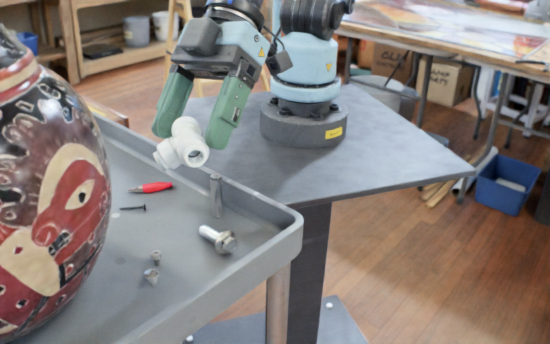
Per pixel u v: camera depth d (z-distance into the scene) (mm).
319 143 771
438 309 1477
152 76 3572
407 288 1567
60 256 289
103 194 336
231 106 459
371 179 689
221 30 474
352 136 823
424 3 2514
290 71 743
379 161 741
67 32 3198
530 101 2430
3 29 291
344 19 1881
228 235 449
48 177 272
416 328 1402
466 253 1744
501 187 1960
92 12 3997
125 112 2894
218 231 489
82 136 312
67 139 293
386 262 1690
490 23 2077
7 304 265
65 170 286
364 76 2508
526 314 1448
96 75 3586
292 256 462
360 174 701
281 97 763
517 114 2770
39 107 283
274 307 509
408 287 1571
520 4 2995
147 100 3094
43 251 274
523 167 2162
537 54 1574
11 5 3388
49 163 274
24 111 271
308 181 677
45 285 285
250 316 1416
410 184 689
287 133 764
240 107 471
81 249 310
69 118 303
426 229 1882
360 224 1902
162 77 3552
